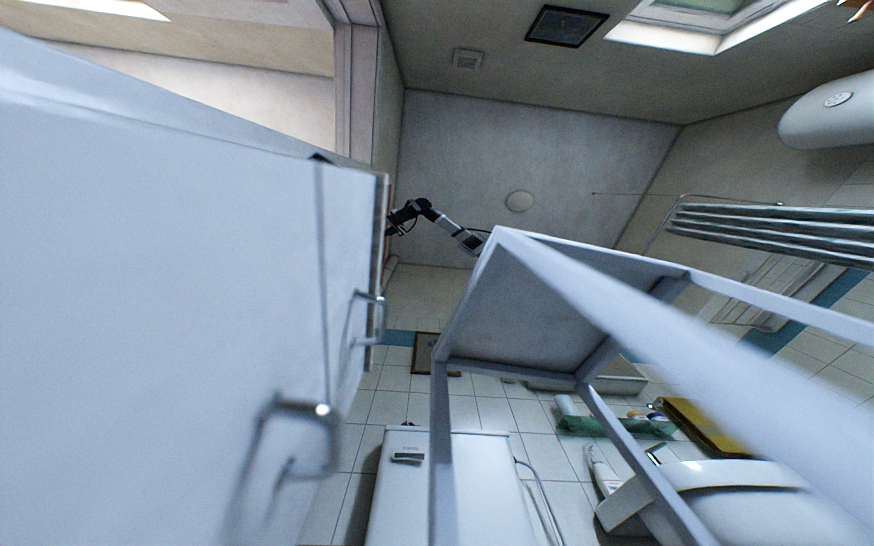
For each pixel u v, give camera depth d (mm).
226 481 99
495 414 921
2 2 1342
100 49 1770
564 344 423
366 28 1057
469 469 639
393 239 2488
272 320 112
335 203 161
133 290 55
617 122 2017
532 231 2461
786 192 1373
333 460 137
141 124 51
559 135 2058
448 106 1954
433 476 245
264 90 1894
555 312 390
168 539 76
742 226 1084
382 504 551
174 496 75
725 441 840
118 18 1373
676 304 1847
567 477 735
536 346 425
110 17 1372
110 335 52
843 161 1198
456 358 429
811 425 54
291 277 122
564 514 646
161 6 990
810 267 1196
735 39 1054
